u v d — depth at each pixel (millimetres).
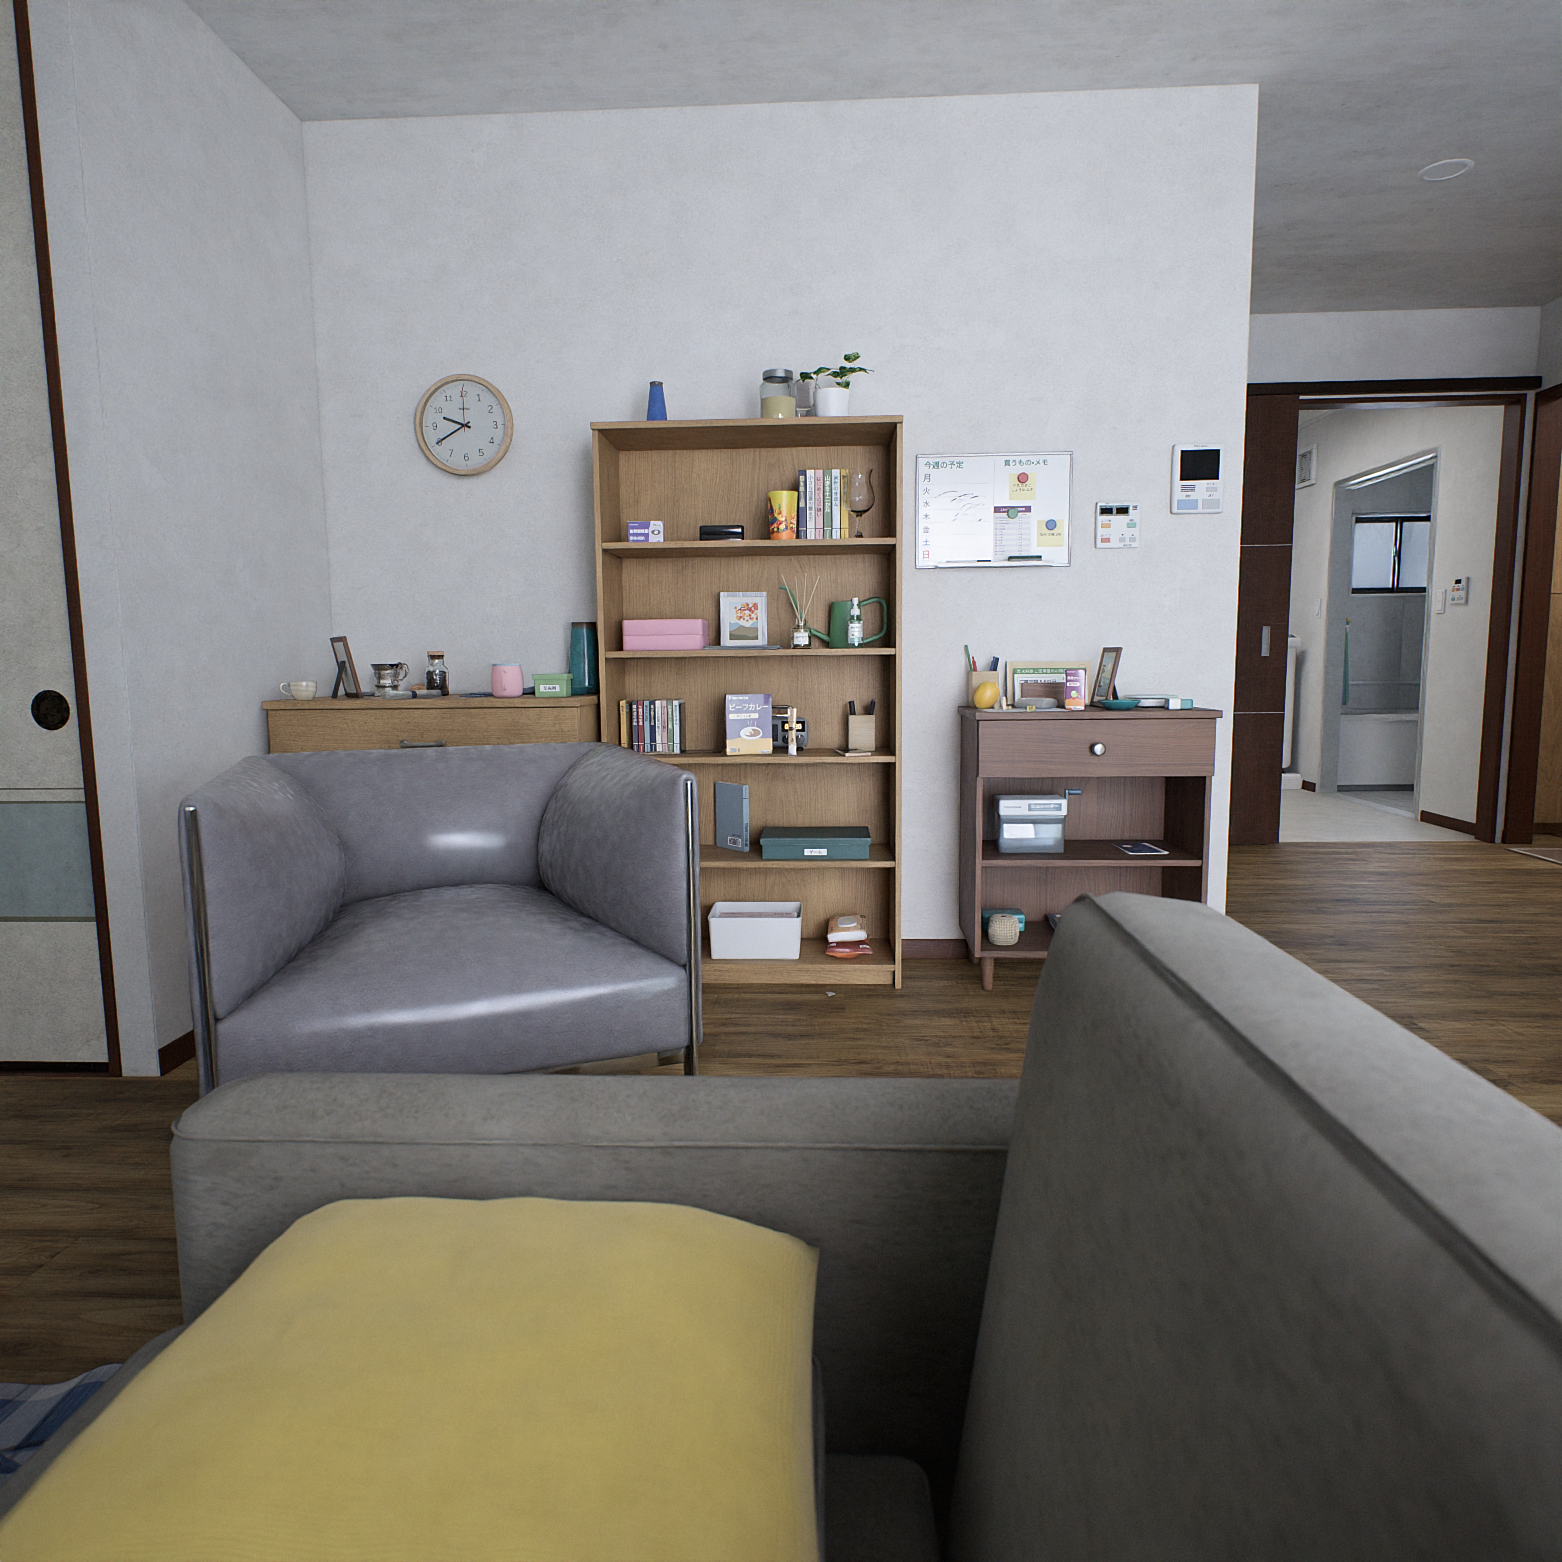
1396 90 2811
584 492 2988
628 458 2950
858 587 2960
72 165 2049
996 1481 566
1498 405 4738
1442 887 3956
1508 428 4710
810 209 2866
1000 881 3048
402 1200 747
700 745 3037
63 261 2072
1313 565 6738
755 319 2908
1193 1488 354
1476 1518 240
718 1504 481
